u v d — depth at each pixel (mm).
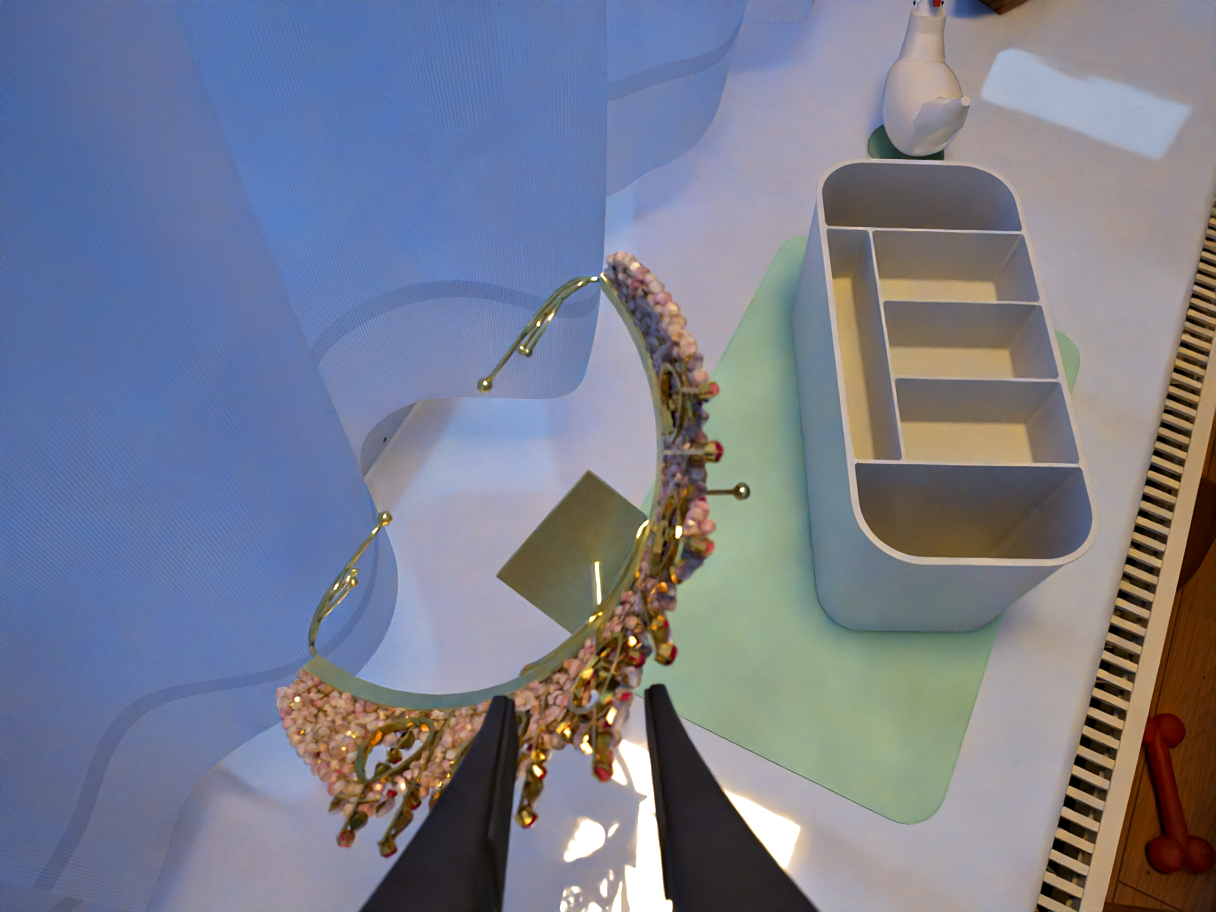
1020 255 470
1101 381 553
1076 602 488
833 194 501
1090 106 663
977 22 703
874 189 503
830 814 436
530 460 520
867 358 465
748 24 695
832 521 442
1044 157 638
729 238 597
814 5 707
